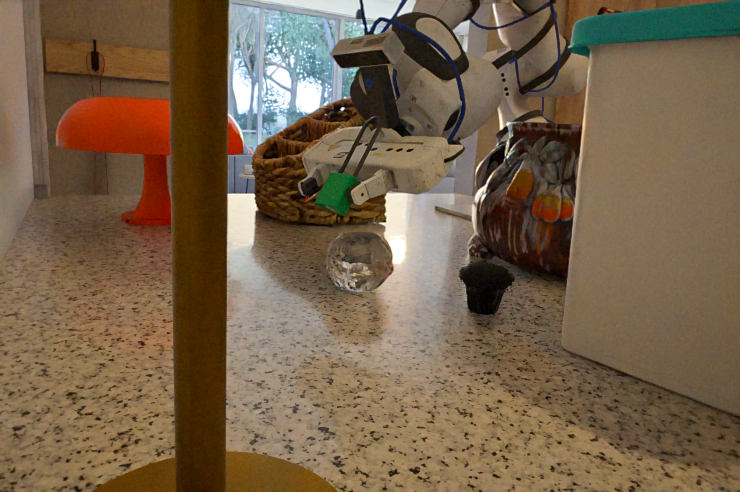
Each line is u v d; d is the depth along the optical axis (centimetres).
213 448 23.5
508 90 124.9
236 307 58.8
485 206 83.2
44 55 170.7
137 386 40.6
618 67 44.4
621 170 45.4
